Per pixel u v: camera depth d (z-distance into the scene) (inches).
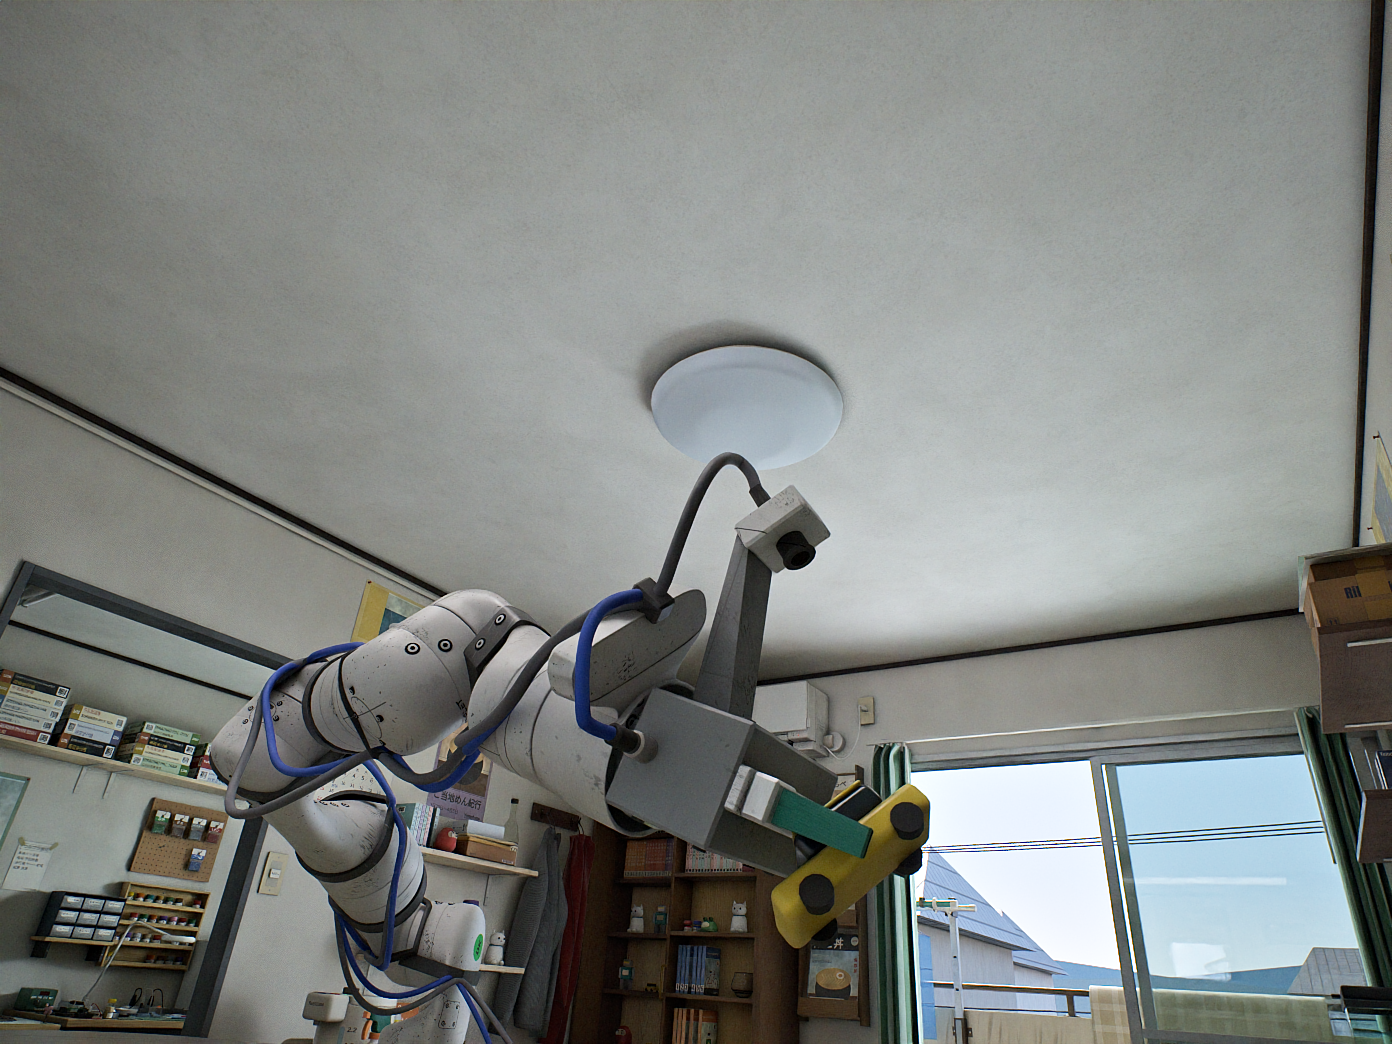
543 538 120.34
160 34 58.29
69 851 165.47
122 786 175.37
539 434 97.67
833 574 124.39
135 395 96.07
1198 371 81.20
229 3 56.09
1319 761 114.10
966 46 55.43
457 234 72.23
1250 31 53.45
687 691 16.86
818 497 105.82
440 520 117.60
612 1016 150.91
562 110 61.37
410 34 57.15
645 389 89.12
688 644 16.45
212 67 60.19
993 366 82.46
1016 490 101.50
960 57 56.09
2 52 60.23
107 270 78.77
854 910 135.87
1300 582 76.27
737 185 66.05
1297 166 61.49
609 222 70.04
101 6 56.83
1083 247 69.14
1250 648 125.52
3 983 153.14
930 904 166.93
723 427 87.40
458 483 108.51
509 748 16.77
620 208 68.72
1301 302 72.78
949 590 126.57
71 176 69.48
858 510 107.95
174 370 91.52
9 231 75.27
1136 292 73.00
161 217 72.70
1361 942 101.33
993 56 55.89
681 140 62.89
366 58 58.85
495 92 60.47
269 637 112.93
